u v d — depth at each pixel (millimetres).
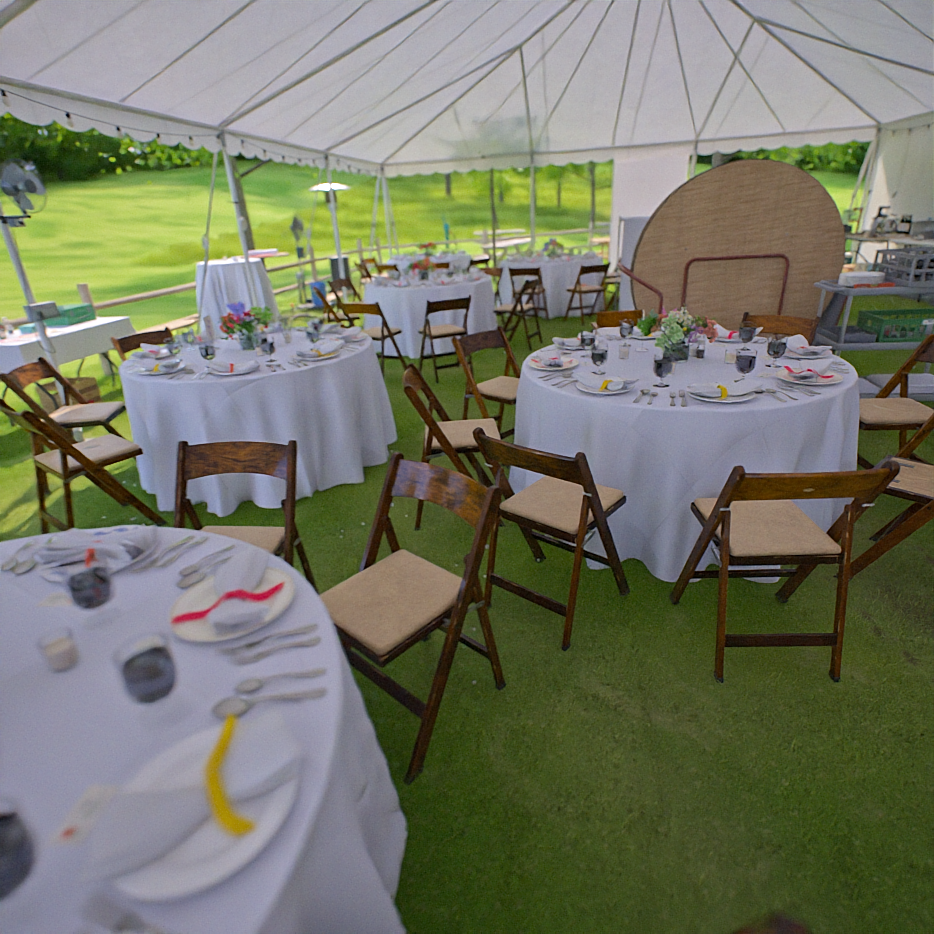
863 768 1649
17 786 867
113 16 3784
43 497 3082
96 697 1020
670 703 1875
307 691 999
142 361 3286
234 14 4322
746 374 2625
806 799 1574
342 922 931
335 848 875
